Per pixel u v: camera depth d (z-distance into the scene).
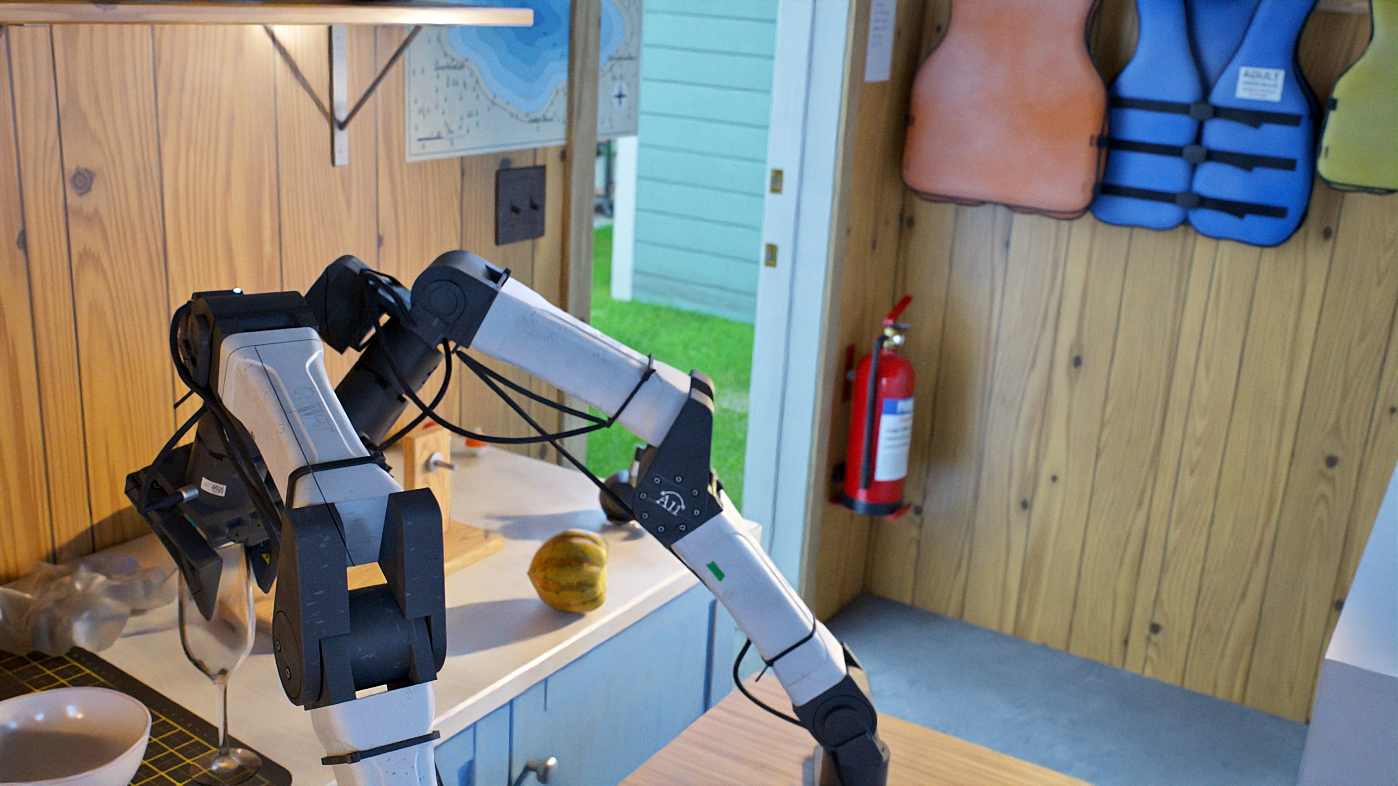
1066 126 2.975
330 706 0.807
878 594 3.651
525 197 2.099
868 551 3.638
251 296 0.955
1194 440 3.116
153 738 1.206
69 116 1.436
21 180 1.405
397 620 0.832
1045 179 3.017
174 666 1.332
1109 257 3.124
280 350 0.914
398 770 0.813
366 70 1.776
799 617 1.212
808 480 3.219
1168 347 3.100
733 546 1.186
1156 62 2.897
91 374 1.522
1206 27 2.855
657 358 5.751
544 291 2.199
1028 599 3.424
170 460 1.062
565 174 2.182
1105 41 3.021
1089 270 3.155
